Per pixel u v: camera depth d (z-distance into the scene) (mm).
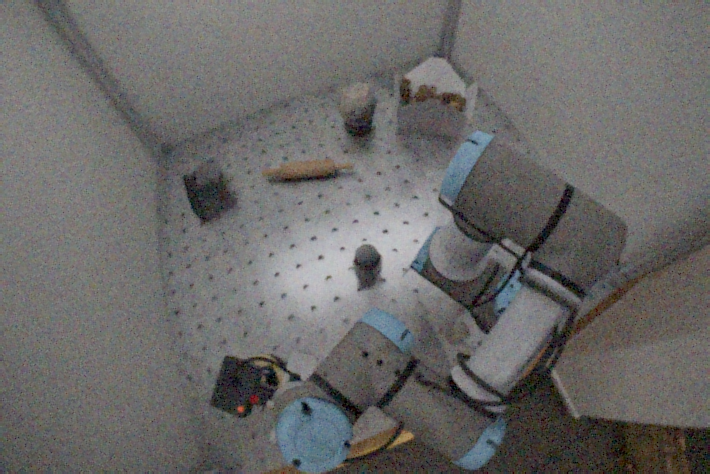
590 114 587
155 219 725
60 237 366
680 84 366
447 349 564
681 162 412
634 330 798
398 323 284
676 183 434
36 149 350
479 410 223
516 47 718
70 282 358
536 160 796
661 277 1126
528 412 1099
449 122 788
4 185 271
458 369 258
